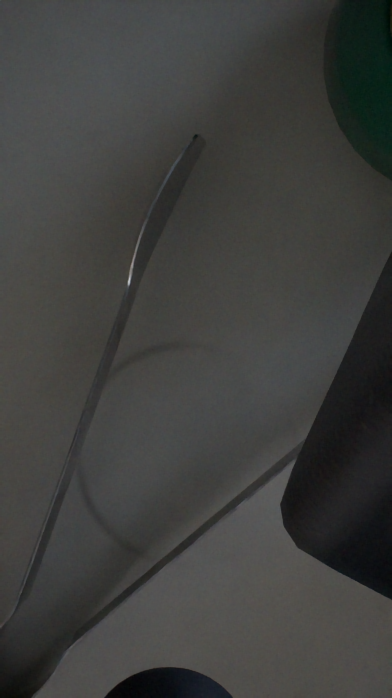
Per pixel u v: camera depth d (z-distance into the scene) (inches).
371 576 2.25
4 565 13.96
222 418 13.61
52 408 13.82
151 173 13.58
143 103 13.55
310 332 13.47
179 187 13.39
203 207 13.53
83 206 13.68
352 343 2.41
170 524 13.73
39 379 13.82
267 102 13.40
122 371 13.71
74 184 13.68
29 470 13.88
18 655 13.99
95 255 13.69
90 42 13.59
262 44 13.38
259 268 13.49
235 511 13.64
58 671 13.95
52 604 13.92
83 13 13.58
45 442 13.84
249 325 13.53
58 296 13.75
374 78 11.39
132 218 13.62
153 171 13.57
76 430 12.95
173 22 13.48
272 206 13.45
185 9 13.46
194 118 13.50
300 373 13.50
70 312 13.75
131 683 6.86
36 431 13.85
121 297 13.68
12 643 13.99
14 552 13.94
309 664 13.63
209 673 13.76
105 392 13.74
